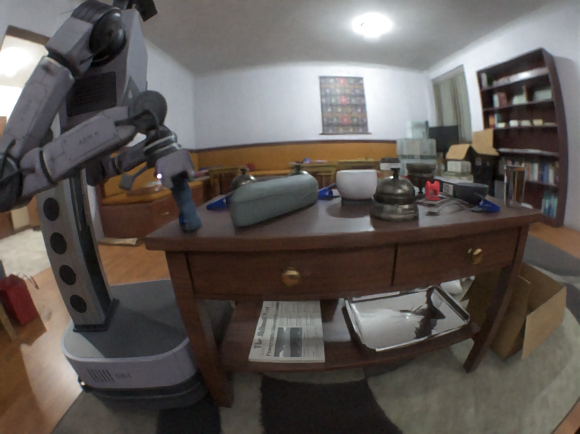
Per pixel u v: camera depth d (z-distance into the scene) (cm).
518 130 197.0
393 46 331.6
